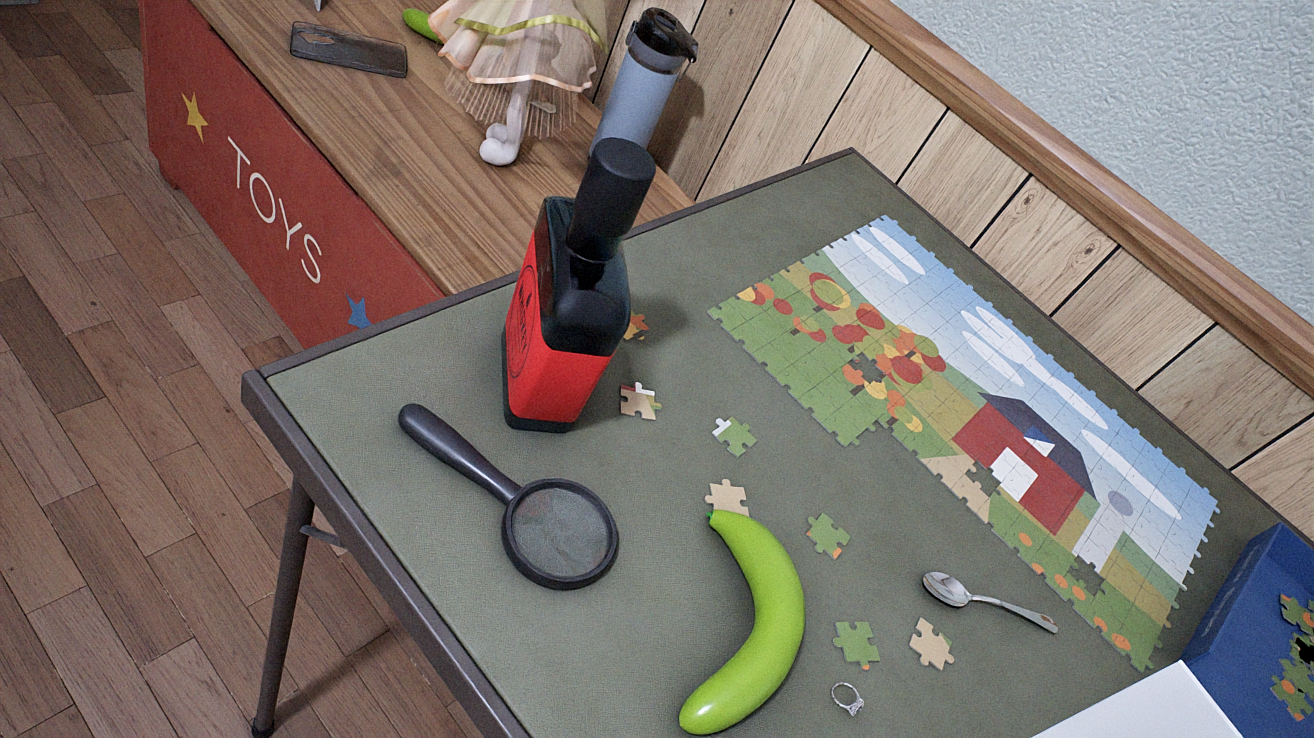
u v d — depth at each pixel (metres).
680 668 0.593
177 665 1.140
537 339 0.599
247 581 1.239
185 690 1.124
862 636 0.662
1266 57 0.883
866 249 1.026
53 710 1.063
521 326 0.653
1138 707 0.484
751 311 0.870
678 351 0.796
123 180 1.628
